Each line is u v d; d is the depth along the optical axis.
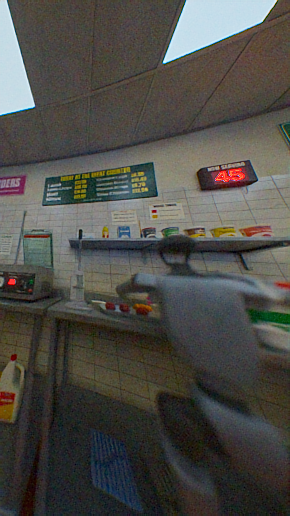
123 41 1.167
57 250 1.560
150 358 1.084
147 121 1.598
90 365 1.146
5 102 1.536
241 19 1.108
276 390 0.946
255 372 0.402
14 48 1.230
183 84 1.357
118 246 1.327
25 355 1.277
